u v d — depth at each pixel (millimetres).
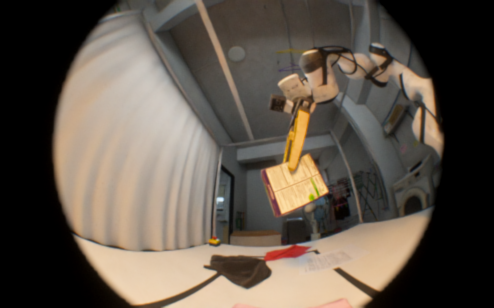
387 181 627
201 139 931
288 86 272
